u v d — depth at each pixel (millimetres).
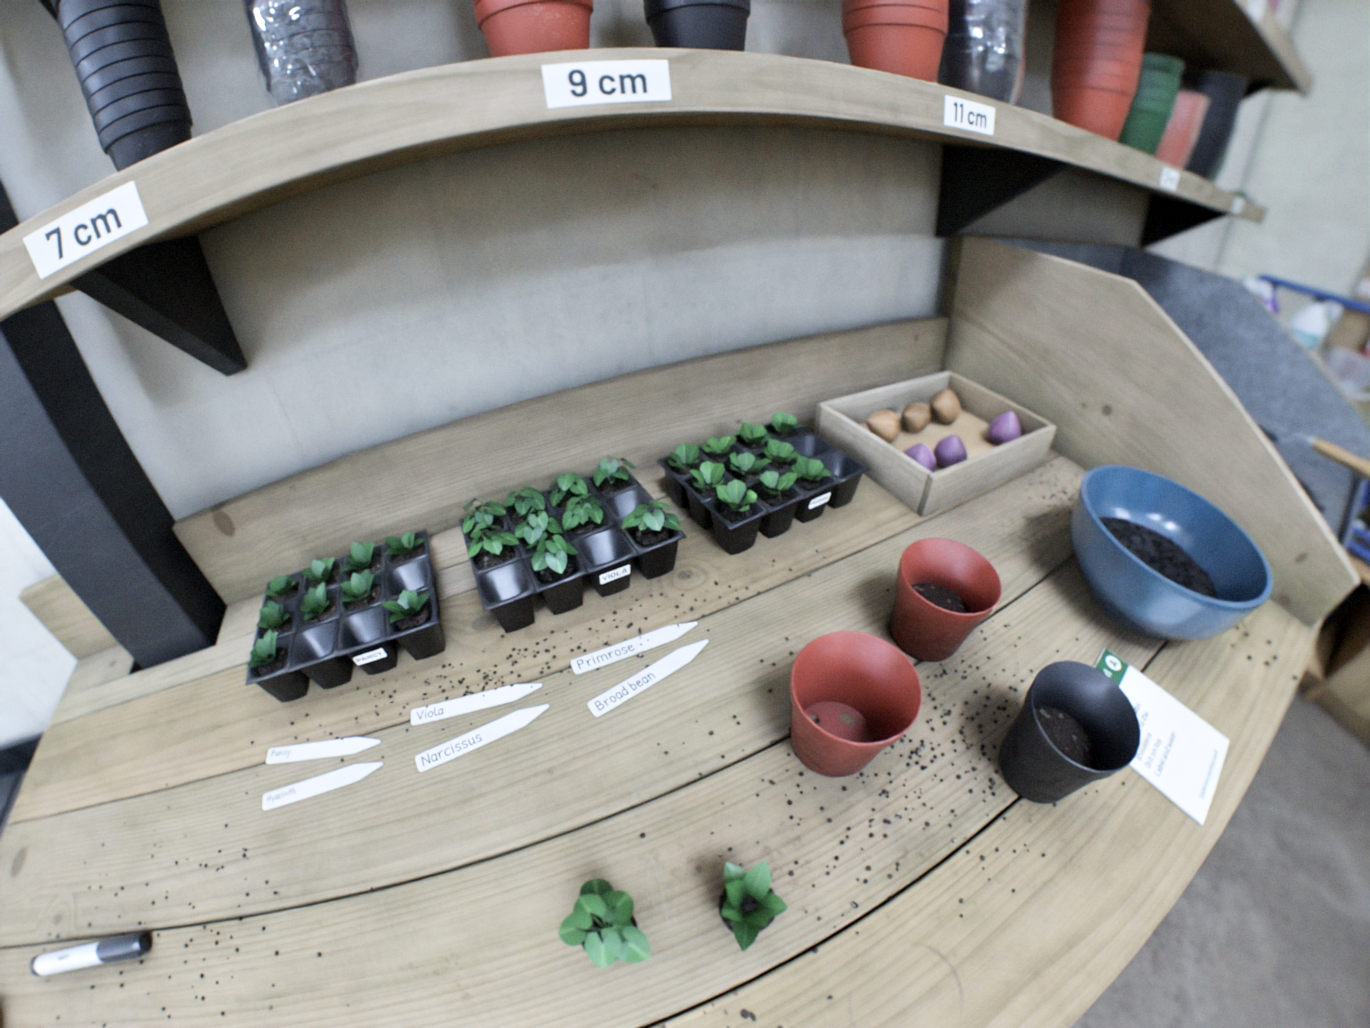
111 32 156
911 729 338
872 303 681
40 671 516
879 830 286
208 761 378
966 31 324
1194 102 405
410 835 325
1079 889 213
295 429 512
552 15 246
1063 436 569
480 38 350
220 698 438
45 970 200
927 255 660
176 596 469
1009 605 408
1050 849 240
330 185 381
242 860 305
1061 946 192
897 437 623
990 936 212
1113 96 376
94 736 399
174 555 485
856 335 655
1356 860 478
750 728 366
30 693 524
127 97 183
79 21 143
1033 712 252
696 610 467
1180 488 361
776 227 566
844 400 649
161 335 314
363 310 471
